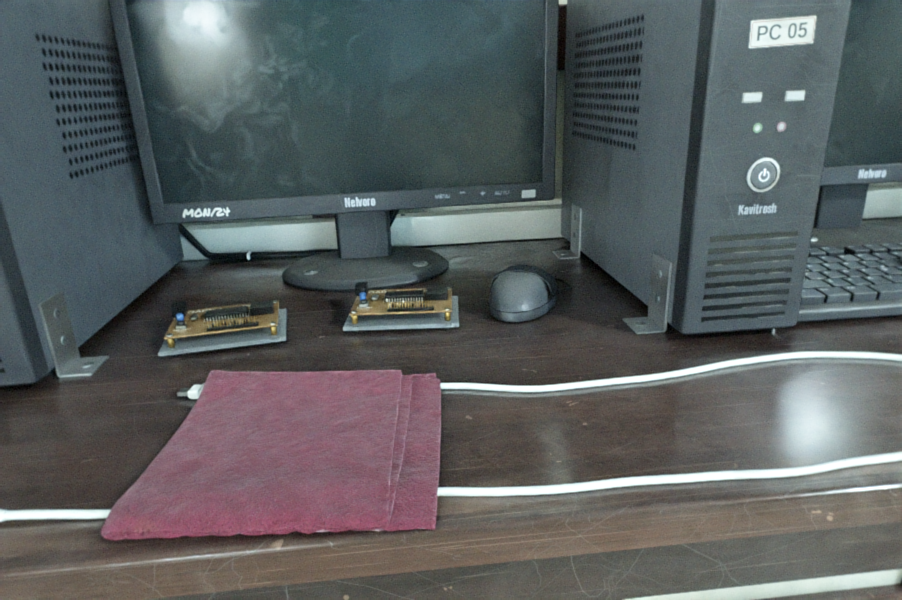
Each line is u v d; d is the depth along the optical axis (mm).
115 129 609
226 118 617
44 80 487
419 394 419
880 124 691
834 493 316
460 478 336
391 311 539
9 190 433
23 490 341
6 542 301
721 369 447
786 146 441
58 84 507
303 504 304
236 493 312
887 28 656
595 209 674
